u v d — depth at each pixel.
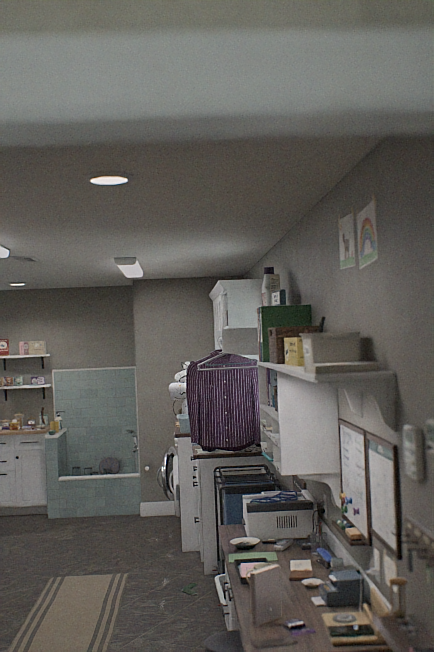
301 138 2.629
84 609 5.398
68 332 9.039
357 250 3.108
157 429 8.271
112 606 5.437
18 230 4.438
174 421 8.281
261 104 0.944
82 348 9.043
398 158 2.495
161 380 8.282
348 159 2.976
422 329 2.324
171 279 8.304
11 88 0.919
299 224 4.506
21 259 5.828
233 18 0.946
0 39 0.914
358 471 3.197
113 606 5.436
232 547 3.959
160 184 3.305
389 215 2.628
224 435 5.982
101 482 8.334
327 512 3.992
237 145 2.689
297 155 2.875
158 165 2.945
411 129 1.054
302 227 4.406
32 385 8.830
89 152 2.699
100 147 2.636
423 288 2.299
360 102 0.951
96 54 0.920
